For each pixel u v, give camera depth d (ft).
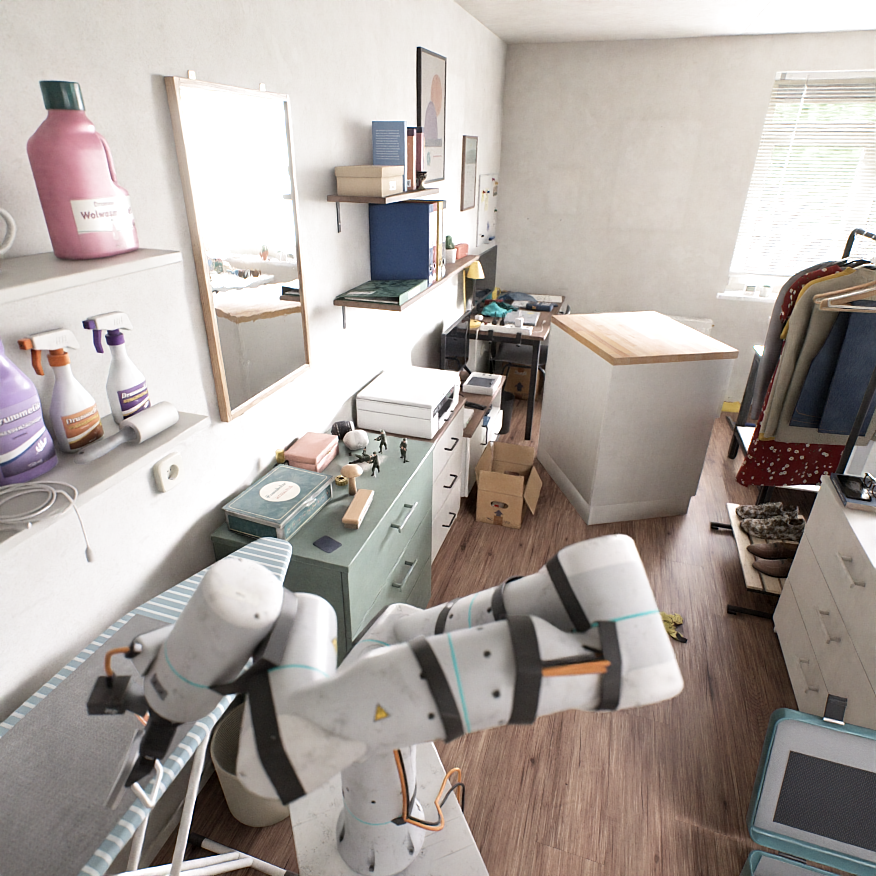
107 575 4.264
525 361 13.200
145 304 4.227
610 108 13.204
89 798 2.949
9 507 2.989
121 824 2.844
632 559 2.185
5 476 3.117
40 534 3.684
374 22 6.970
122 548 4.365
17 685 3.687
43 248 3.422
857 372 6.891
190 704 2.226
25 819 2.854
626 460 9.560
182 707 2.227
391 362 9.227
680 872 5.200
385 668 1.999
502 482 9.580
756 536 8.852
